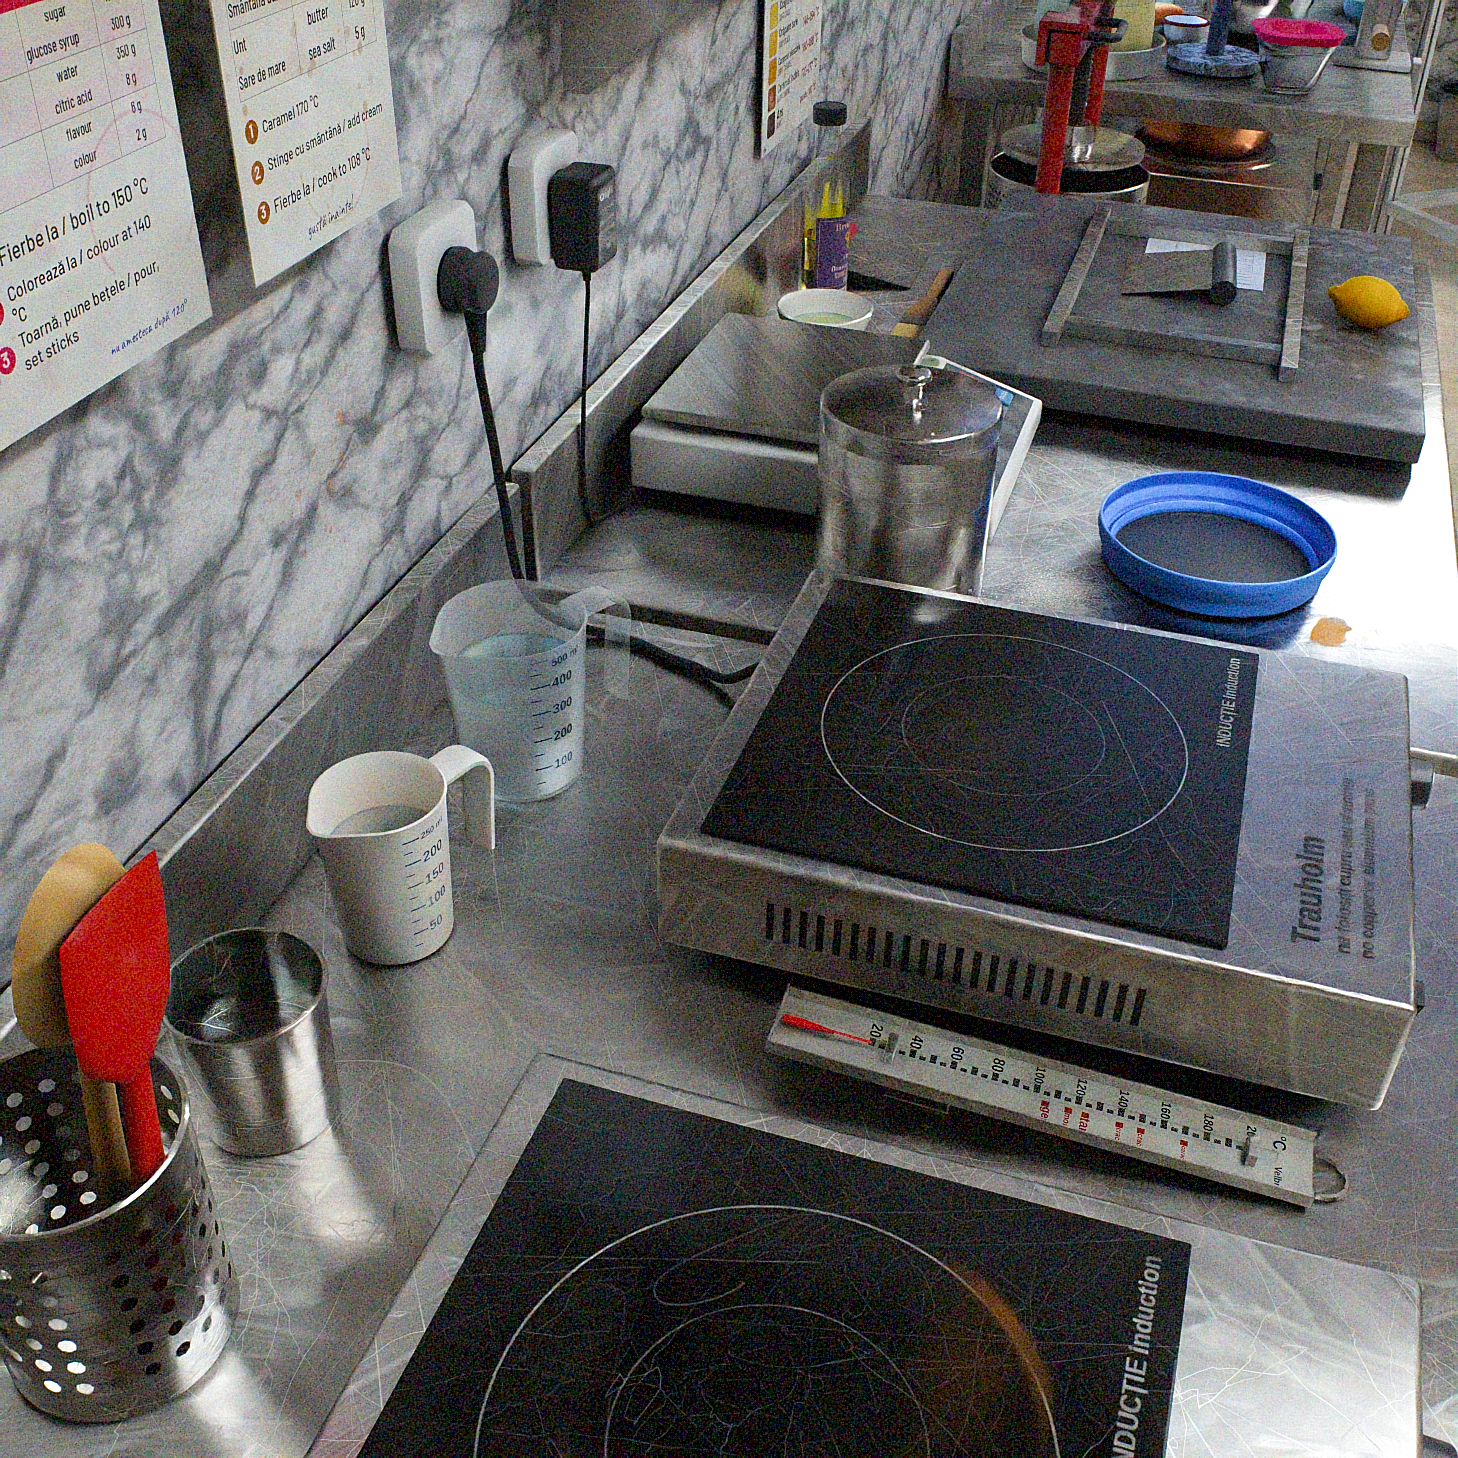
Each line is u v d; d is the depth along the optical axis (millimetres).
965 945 799
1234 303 1587
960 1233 629
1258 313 1566
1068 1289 609
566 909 908
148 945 546
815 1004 821
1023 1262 618
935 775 869
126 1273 603
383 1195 746
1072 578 1214
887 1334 592
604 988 858
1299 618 1172
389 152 847
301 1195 746
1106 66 2302
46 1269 585
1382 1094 768
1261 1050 776
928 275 1737
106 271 651
